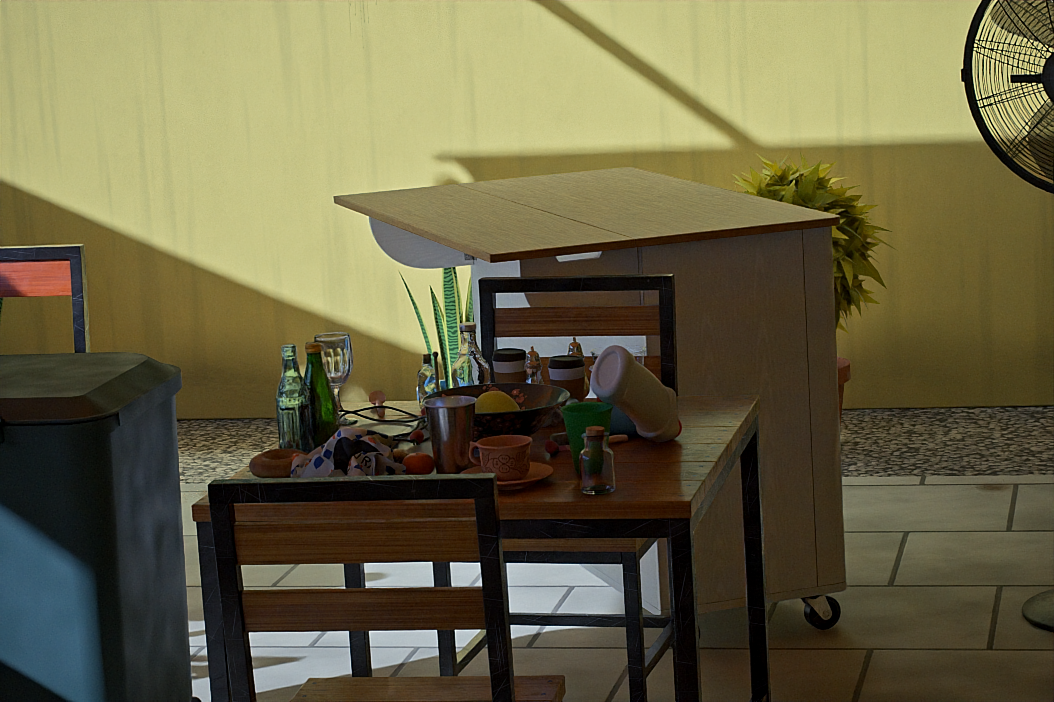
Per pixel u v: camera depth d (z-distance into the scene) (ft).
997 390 26.267
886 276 26.292
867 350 26.471
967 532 21.550
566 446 14.309
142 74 27.562
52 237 28.116
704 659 18.544
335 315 27.601
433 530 11.848
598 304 18.097
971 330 26.211
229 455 26.261
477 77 26.805
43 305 28.283
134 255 27.955
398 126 27.077
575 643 19.121
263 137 27.408
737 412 15.213
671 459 14.110
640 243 17.983
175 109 27.556
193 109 27.514
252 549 12.013
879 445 24.922
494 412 14.270
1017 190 25.860
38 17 27.690
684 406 15.477
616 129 26.599
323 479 11.889
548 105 26.702
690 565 13.241
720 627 19.298
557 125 26.720
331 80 27.138
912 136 25.981
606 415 13.816
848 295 24.650
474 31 26.723
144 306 28.038
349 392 27.726
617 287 17.307
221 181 27.595
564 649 18.990
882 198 26.156
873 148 26.084
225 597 12.079
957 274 26.138
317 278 27.568
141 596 15.940
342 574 21.443
